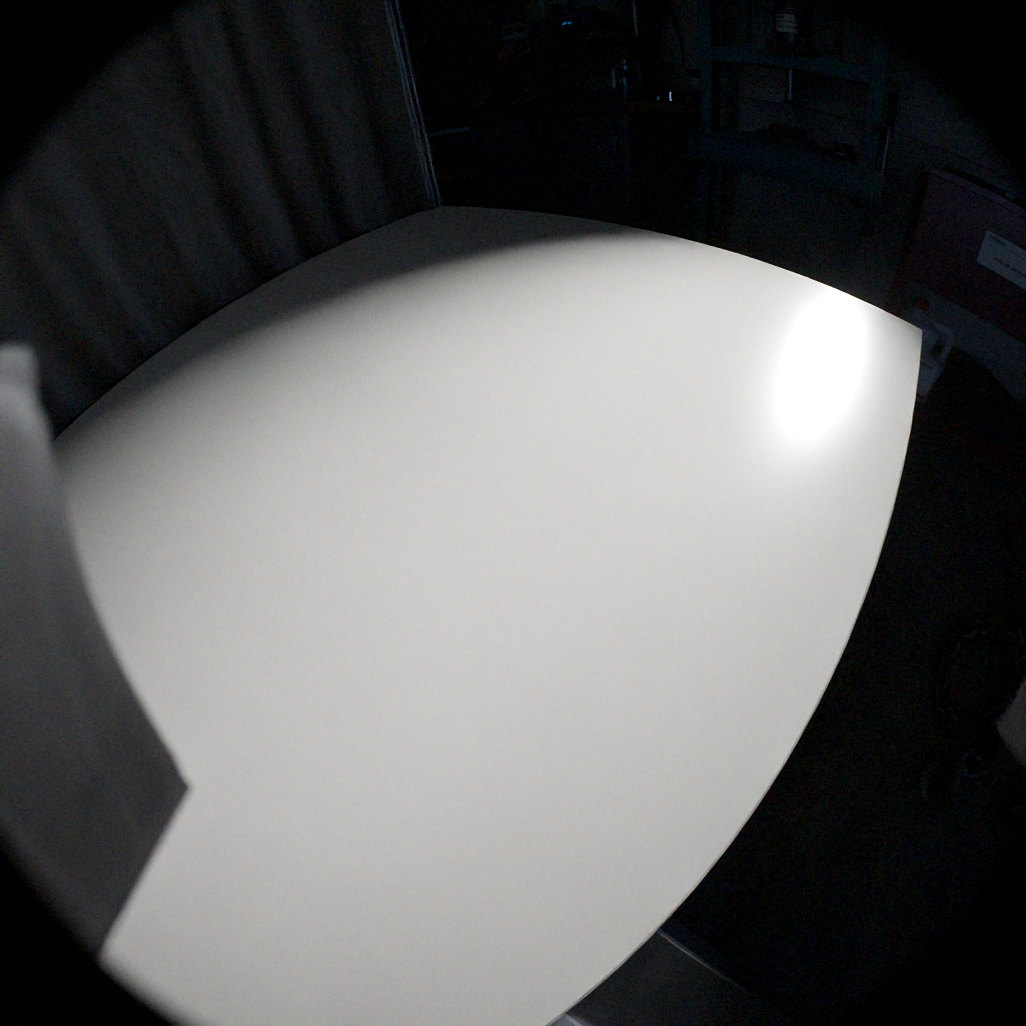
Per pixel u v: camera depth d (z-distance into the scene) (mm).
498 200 1519
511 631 172
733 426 227
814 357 263
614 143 1025
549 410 253
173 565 218
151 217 380
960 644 653
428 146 578
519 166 1325
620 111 903
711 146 996
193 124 336
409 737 149
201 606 197
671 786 126
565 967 91
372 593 191
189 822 126
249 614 191
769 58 653
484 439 244
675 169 1269
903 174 805
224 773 141
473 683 160
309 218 557
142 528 244
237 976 84
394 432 259
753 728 133
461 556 197
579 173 1195
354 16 361
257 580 203
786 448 212
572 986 86
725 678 146
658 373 264
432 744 147
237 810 131
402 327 350
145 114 278
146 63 226
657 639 161
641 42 852
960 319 957
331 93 436
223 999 75
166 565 219
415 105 511
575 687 154
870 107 566
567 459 226
